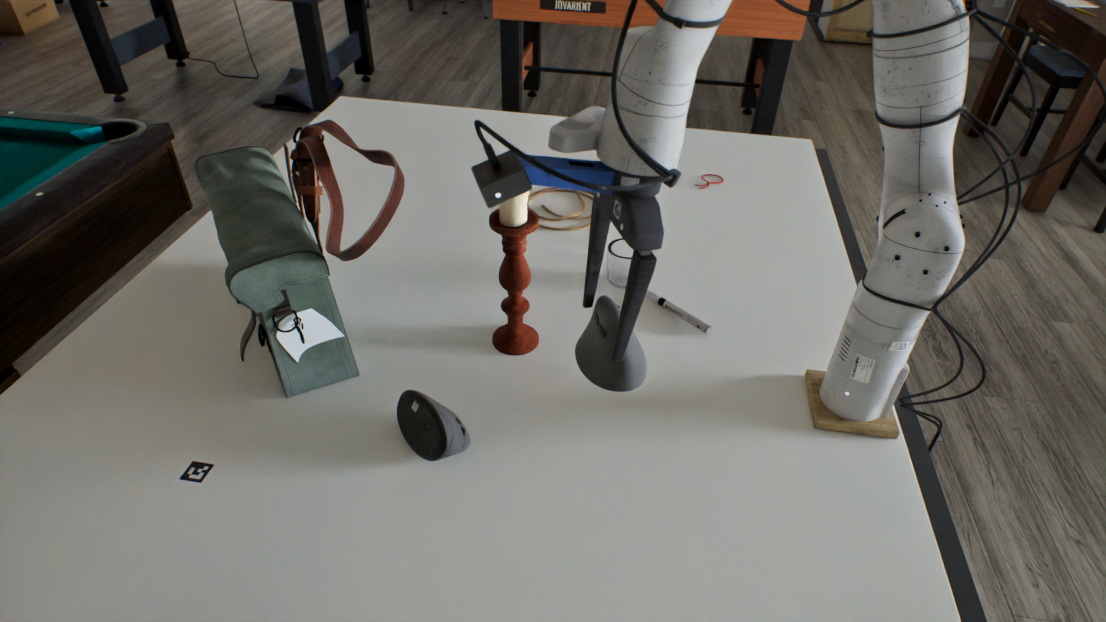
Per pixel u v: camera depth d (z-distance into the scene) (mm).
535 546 826
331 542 822
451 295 1216
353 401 1006
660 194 1536
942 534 861
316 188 977
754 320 1187
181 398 999
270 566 795
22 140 1696
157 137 1668
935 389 949
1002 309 2542
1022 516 1817
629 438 966
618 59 533
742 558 822
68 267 1454
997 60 3553
